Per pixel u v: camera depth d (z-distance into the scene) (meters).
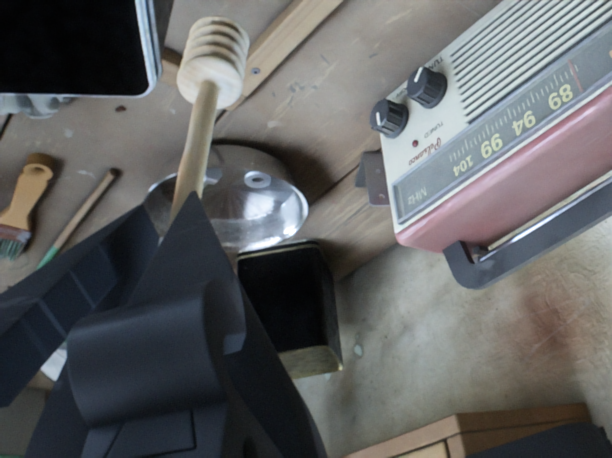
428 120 0.422
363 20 0.408
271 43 0.379
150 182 0.467
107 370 0.054
